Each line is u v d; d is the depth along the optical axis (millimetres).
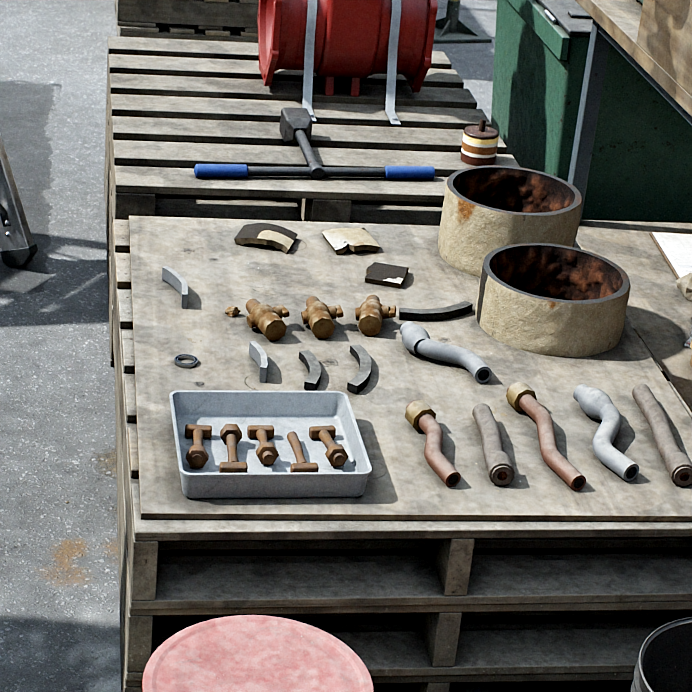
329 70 4307
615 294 3112
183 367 2925
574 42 4079
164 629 2721
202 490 2528
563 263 3311
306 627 2366
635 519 2615
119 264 3333
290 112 4004
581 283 3302
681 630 2482
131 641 2560
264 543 2730
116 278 3279
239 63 4559
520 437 2808
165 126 4035
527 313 3083
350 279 3339
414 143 4089
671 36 3317
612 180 4283
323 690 2243
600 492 2666
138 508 2523
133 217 3530
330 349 3045
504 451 2759
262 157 3898
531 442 2795
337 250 3440
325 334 3074
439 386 2951
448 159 4002
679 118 4221
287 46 4235
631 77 4146
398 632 2743
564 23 4104
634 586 2675
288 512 2528
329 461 2642
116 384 3334
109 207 4156
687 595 2674
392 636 2731
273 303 3203
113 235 3497
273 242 3429
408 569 2661
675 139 4249
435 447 2682
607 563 2729
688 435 2868
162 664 2263
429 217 4054
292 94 4353
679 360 3491
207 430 2691
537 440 2804
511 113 4675
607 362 3100
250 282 3282
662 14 3370
